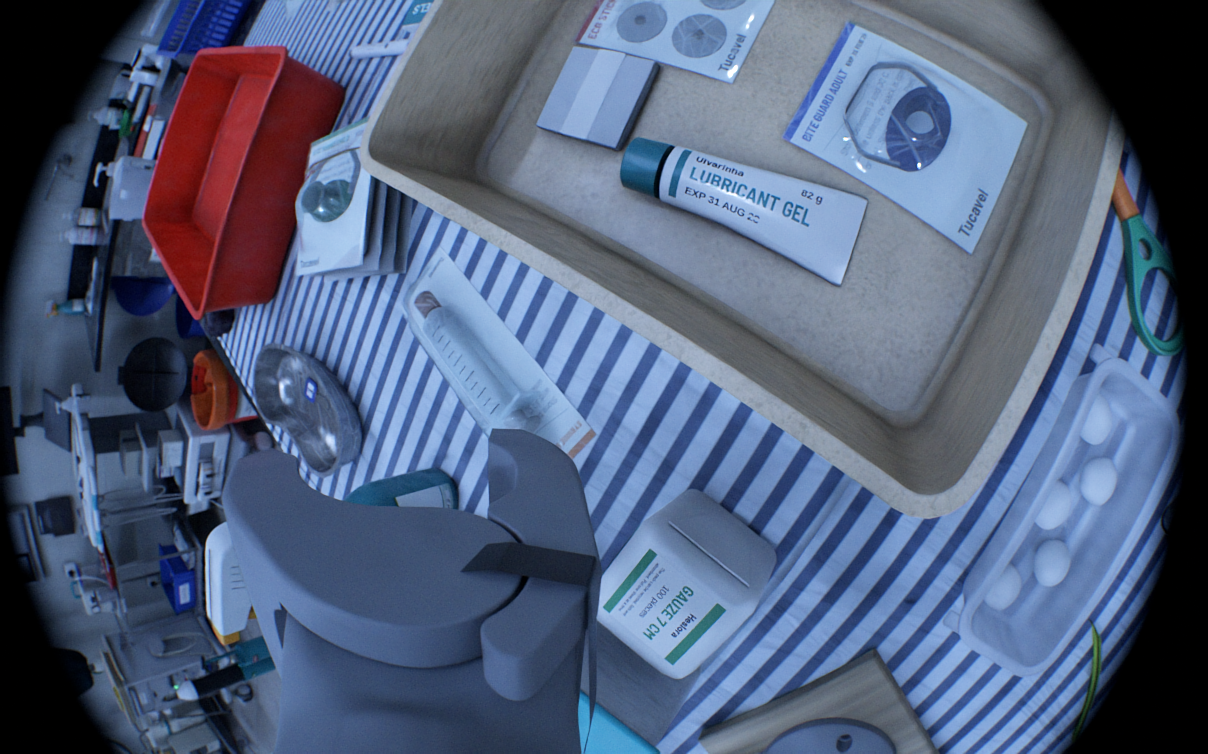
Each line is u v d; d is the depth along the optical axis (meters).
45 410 1.330
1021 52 0.187
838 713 0.285
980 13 0.186
